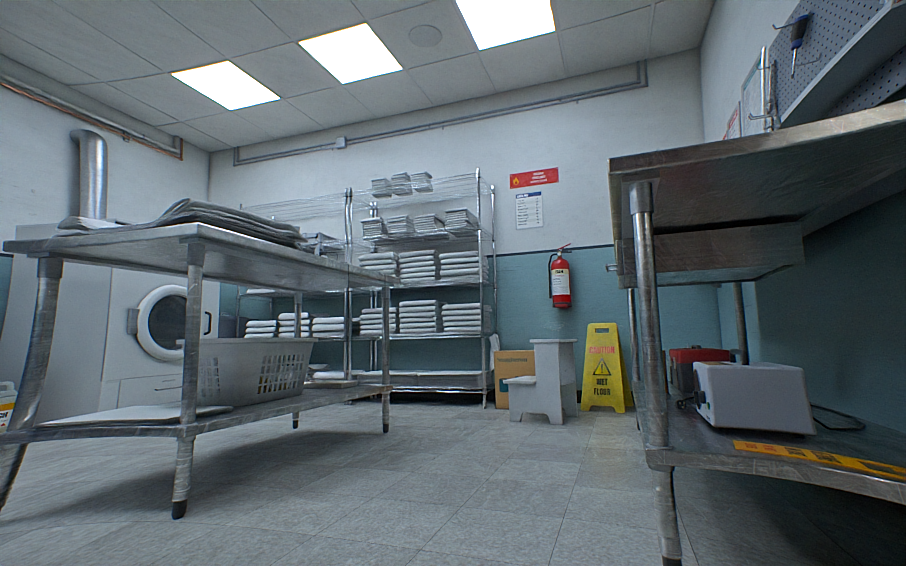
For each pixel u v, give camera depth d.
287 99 4.206
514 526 1.254
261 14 3.165
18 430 1.641
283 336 4.200
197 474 1.868
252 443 2.417
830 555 1.196
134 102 4.302
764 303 2.335
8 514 1.735
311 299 4.642
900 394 1.420
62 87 4.149
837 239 1.606
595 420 2.867
